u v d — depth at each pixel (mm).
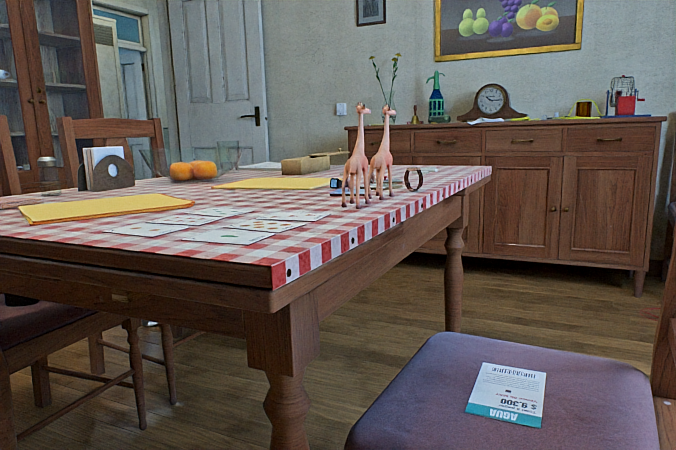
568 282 2791
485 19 3002
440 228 1276
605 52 2769
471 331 2151
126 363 1933
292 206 829
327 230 617
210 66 3734
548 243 2642
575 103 2716
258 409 1585
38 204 896
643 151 2375
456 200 1429
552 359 884
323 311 693
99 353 1826
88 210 803
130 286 549
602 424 687
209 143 3871
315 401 1623
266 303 469
